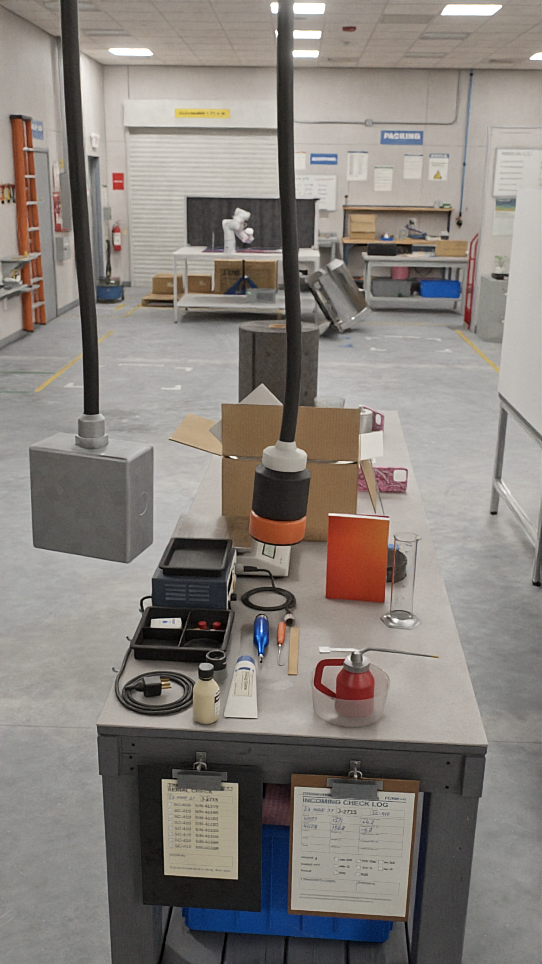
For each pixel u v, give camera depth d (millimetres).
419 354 10023
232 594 2082
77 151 799
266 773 1655
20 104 10464
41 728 3138
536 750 3057
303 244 12827
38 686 3396
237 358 9651
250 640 1947
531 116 14695
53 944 2257
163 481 5708
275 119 14661
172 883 1723
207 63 14351
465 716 1681
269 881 1875
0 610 3985
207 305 11929
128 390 8130
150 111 14691
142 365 9216
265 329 3466
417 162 14975
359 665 1647
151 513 915
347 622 2032
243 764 1652
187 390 8163
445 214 15222
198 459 6165
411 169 15013
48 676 3465
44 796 2794
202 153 15030
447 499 5460
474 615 4003
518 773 2936
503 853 2585
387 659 1878
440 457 6290
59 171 12227
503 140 10774
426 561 2365
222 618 2006
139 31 11302
